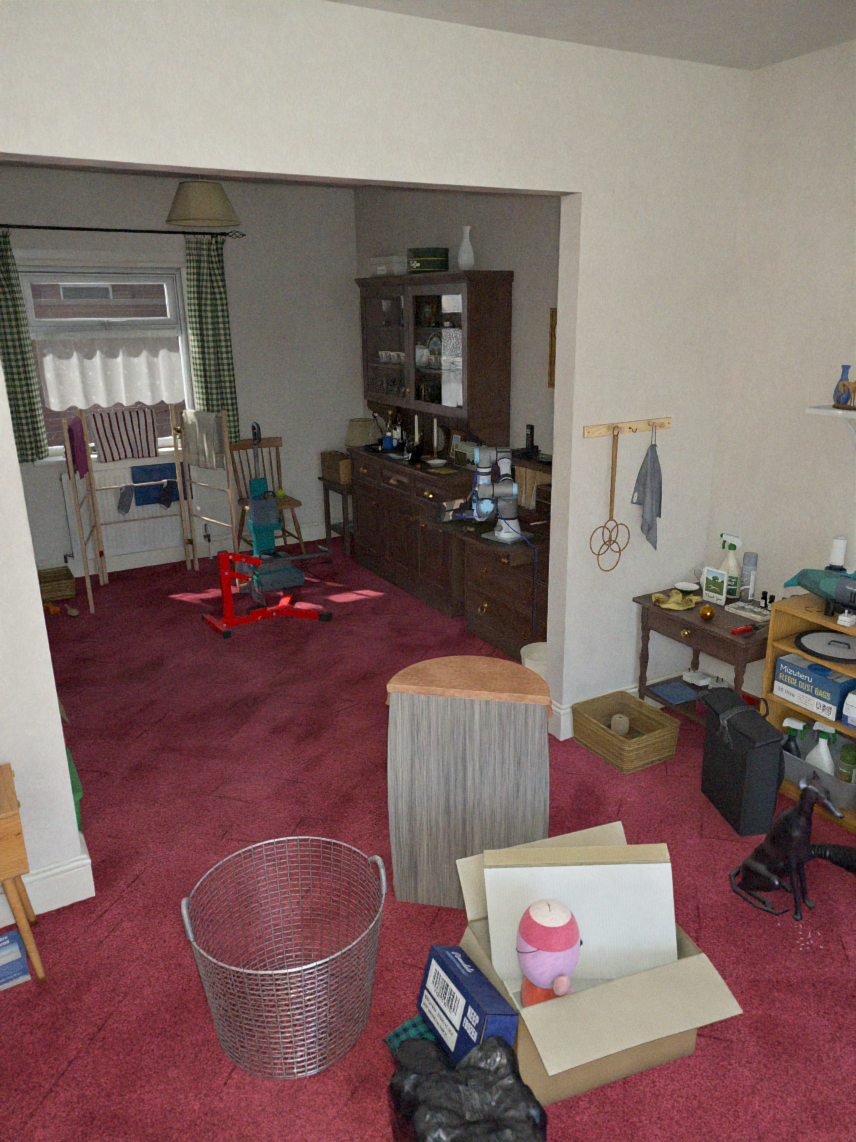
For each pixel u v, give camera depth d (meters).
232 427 6.035
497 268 4.842
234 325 6.057
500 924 2.144
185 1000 2.320
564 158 2.924
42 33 2.100
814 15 2.630
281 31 2.368
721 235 3.374
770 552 3.503
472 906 2.167
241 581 5.538
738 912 2.618
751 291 3.383
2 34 2.062
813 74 3.029
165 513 6.062
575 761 3.474
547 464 4.362
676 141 3.145
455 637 4.778
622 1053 2.045
